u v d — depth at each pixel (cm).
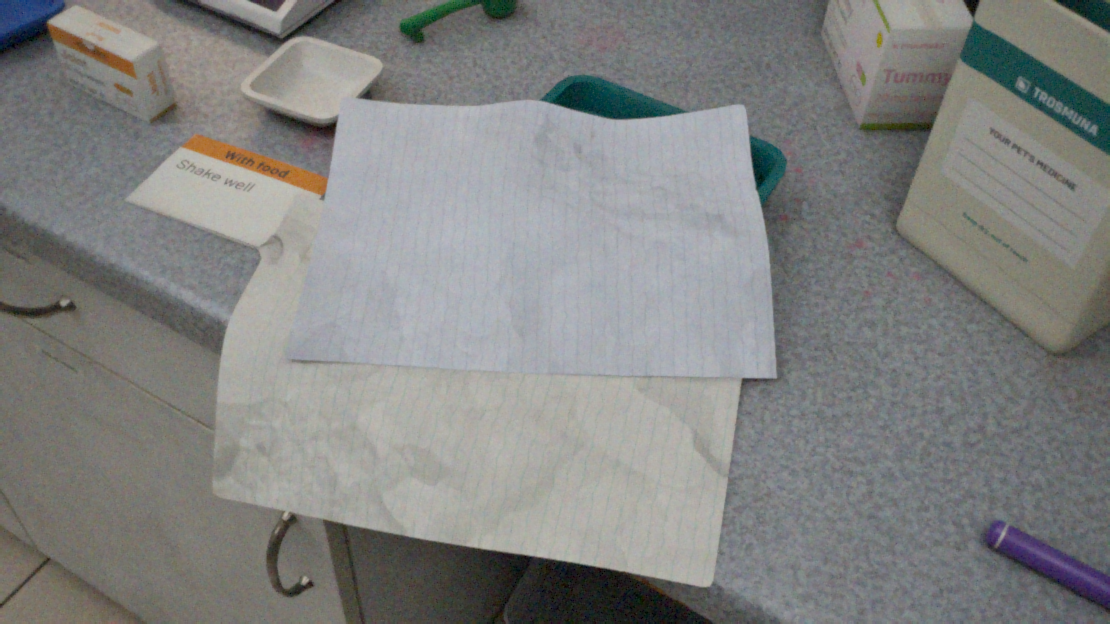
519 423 59.2
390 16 84.9
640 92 79.7
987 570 54.5
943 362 63.5
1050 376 63.2
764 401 61.1
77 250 67.5
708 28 85.6
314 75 78.9
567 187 68.4
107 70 73.5
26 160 72.1
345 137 72.5
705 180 70.5
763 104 79.4
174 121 75.4
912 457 58.9
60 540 129.7
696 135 72.9
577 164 70.5
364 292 65.2
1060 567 53.3
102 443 97.4
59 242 68.1
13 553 151.9
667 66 82.0
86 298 77.9
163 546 108.3
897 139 77.3
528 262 65.3
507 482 57.1
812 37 85.4
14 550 152.2
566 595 134.9
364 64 77.5
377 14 85.1
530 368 61.8
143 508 103.6
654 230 65.4
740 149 71.8
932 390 62.1
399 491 58.5
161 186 70.6
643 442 58.7
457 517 57.0
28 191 70.1
